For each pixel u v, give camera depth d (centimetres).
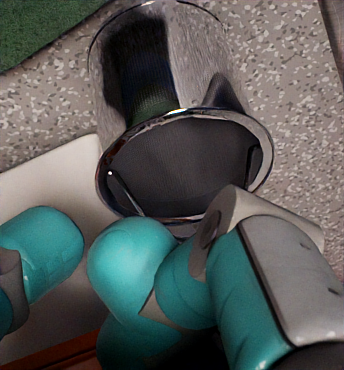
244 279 12.5
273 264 12.3
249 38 35.4
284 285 11.6
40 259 21.2
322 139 42.8
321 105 40.4
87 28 33.2
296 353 10.0
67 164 37.6
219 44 31.9
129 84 29.9
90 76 33.5
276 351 10.3
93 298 32.4
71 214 35.6
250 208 14.7
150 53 30.3
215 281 13.5
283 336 10.4
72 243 22.2
